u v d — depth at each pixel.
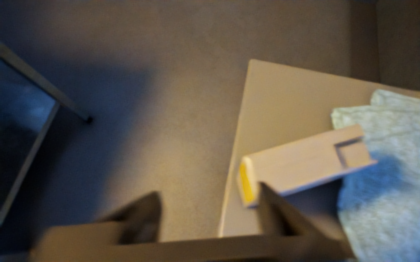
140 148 1.104
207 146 1.094
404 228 0.237
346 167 0.203
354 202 0.260
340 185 0.287
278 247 0.092
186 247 0.070
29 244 0.971
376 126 0.286
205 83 1.219
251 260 0.067
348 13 1.352
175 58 1.286
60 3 1.486
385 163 0.264
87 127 1.157
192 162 1.069
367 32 1.296
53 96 0.909
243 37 1.319
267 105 0.331
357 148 0.209
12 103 0.967
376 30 1.299
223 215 0.281
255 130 0.318
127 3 1.459
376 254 0.228
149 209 0.107
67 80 1.265
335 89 0.336
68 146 1.124
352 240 0.240
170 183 1.039
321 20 1.341
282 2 1.405
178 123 1.142
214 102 1.176
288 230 0.109
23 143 0.898
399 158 0.264
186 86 1.217
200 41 1.321
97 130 1.148
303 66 1.232
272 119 0.323
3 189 0.836
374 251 0.230
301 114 0.324
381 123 0.286
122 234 0.077
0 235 0.989
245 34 1.326
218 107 1.165
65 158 1.102
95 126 1.157
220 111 1.156
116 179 1.055
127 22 1.400
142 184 1.042
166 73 1.252
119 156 1.094
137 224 0.091
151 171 1.062
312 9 1.375
